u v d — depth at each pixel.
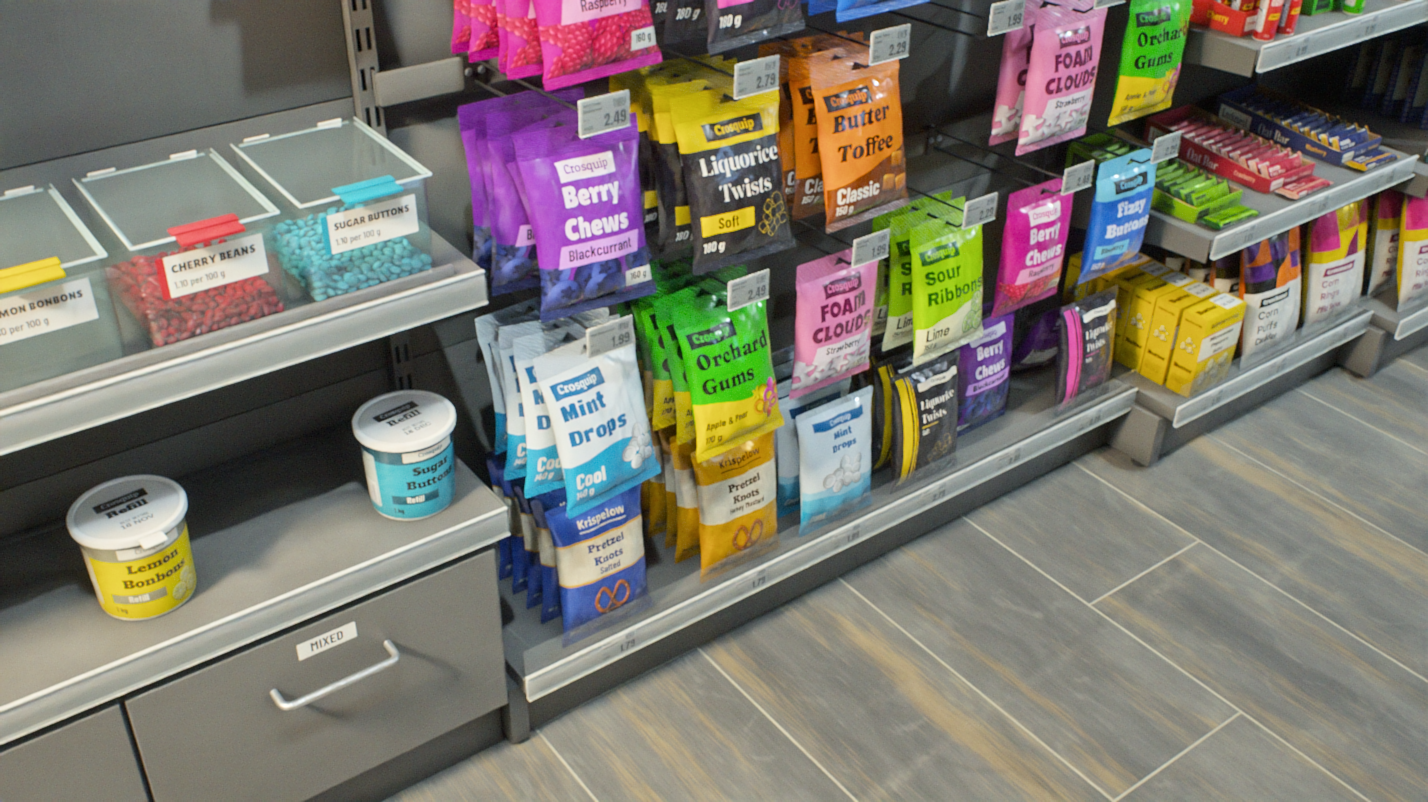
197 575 1.642
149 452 1.767
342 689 1.726
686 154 1.679
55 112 1.509
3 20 1.436
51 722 1.485
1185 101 2.831
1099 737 2.065
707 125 1.685
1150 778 1.999
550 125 1.609
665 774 1.989
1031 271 2.225
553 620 2.041
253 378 1.810
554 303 1.620
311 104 1.689
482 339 1.824
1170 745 2.054
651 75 1.747
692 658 2.192
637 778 1.982
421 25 1.724
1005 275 2.218
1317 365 2.934
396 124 1.766
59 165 1.537
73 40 1.486
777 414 1.952
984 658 2.204
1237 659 2.213
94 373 1.369
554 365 1.718
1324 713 2.116
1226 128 2.728
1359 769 2.021
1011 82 2.083
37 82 1.484
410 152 1.797
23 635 1.550
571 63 1.458
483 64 1.722
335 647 1.687
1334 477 2.644
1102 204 2.287
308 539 1.703
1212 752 2.044
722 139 1.688
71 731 1.510
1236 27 2.241
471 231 1.912
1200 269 2.709
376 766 1.855
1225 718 2.103
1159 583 2.369
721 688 2.137
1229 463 2.677
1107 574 2.387
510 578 2.120
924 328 2.095
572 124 1.579
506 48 1.534
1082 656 2.213
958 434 2.466
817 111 1.784
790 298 2.375
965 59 2.366
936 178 2.464
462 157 1.848
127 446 1.745
